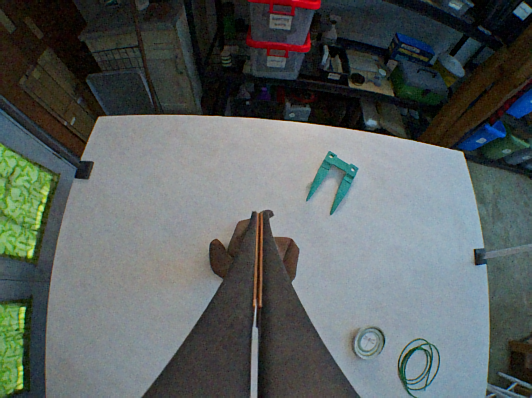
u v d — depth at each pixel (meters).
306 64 1.813
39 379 0.851
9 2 0.529
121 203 0.567
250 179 0.630
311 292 0.544
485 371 0.481
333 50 1.309
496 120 1.056
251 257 0.111
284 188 0.631
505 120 1.252
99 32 0.848
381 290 0.560
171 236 0.555
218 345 0.071
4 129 0.758
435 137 1.355
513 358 1.245
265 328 0.081
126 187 0.583
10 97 0.732
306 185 0.640
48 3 0.765
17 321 0.805
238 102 1.499
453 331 0.529
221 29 1.449
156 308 0.489
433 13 0.725
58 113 1.090
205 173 0.622
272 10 0.802
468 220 0.664
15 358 0.714
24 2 0.614
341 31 1.461
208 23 1.427
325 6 1.279
